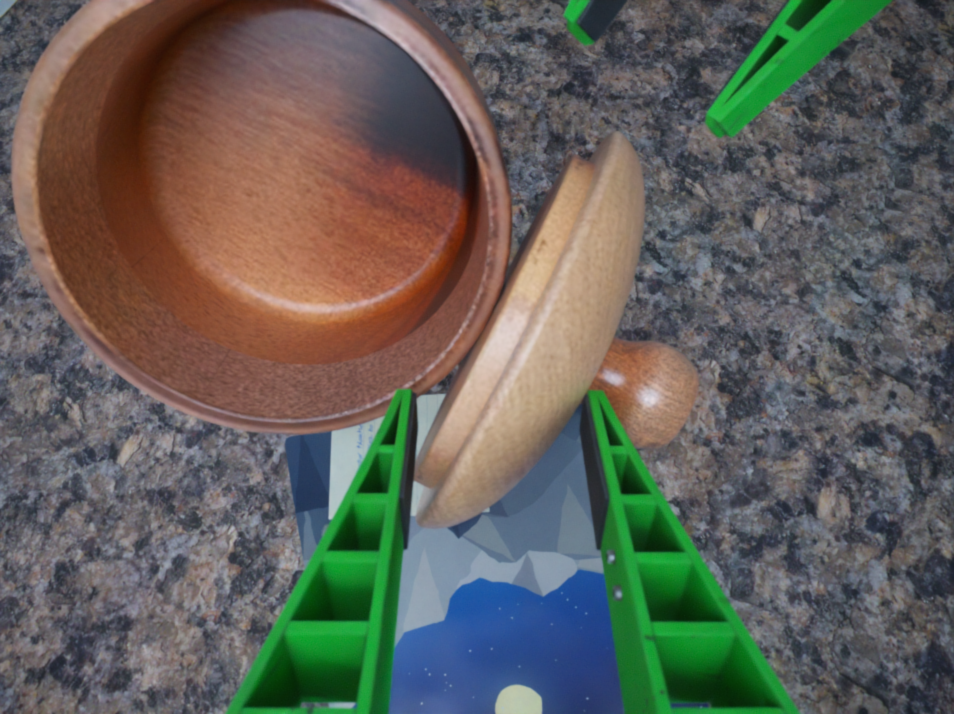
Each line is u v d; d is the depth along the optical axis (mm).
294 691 133
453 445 169
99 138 195
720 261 536
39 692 438
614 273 158
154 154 230
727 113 168
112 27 155
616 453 164
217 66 220
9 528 477
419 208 243
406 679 433
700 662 130
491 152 169
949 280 523
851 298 520
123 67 188
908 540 454
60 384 516
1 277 553
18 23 657
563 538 461
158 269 223
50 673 442
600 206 155
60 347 528
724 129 174
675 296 526
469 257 215
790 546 455
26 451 498
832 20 158
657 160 573
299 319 255
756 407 491
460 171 238
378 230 246
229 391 204
